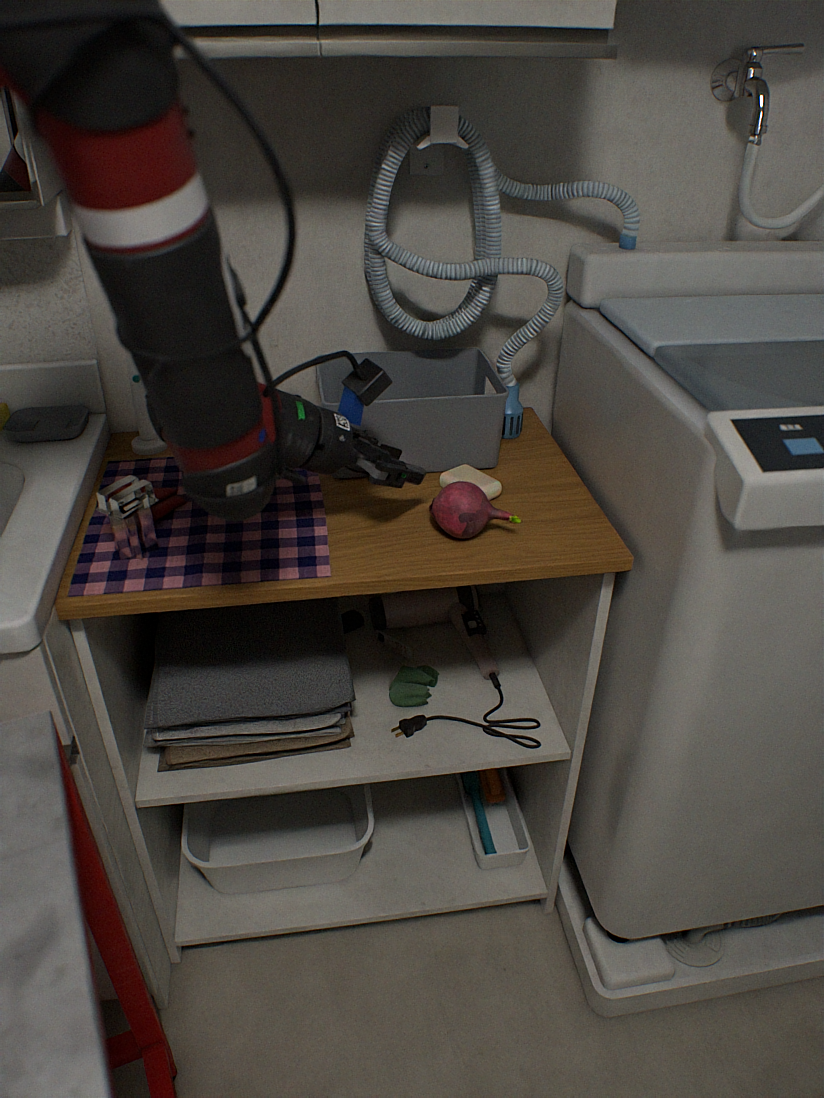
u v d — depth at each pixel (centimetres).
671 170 121.3
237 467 70.3
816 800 113.5
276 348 127.3
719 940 140.3
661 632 97.9
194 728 117.4
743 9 110.3
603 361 109.0
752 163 111.4
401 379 128.8
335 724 122.6
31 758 76.9
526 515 109.2
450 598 146.2
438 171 116.2
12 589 87.9
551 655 131.1
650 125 117.3
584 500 112.7
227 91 47.0
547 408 140.4
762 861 120.0
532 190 115.8
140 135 48.3
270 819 156.0
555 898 147.8
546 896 144.3
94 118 46.3
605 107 115.1
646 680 103.4
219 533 104.7
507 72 110.7
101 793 105.0
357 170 114.9
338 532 105.4
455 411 113.3
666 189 122.8
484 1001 133.6
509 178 115.2
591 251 116.1
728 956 138.1
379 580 97.1
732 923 139.2
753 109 108.1
